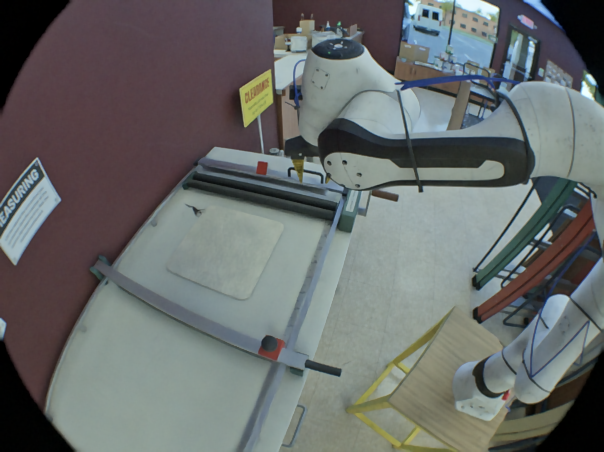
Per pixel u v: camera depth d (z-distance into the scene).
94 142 0.570
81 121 0.499
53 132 0.415
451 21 3.546
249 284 0.711
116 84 0.570
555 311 0.326
